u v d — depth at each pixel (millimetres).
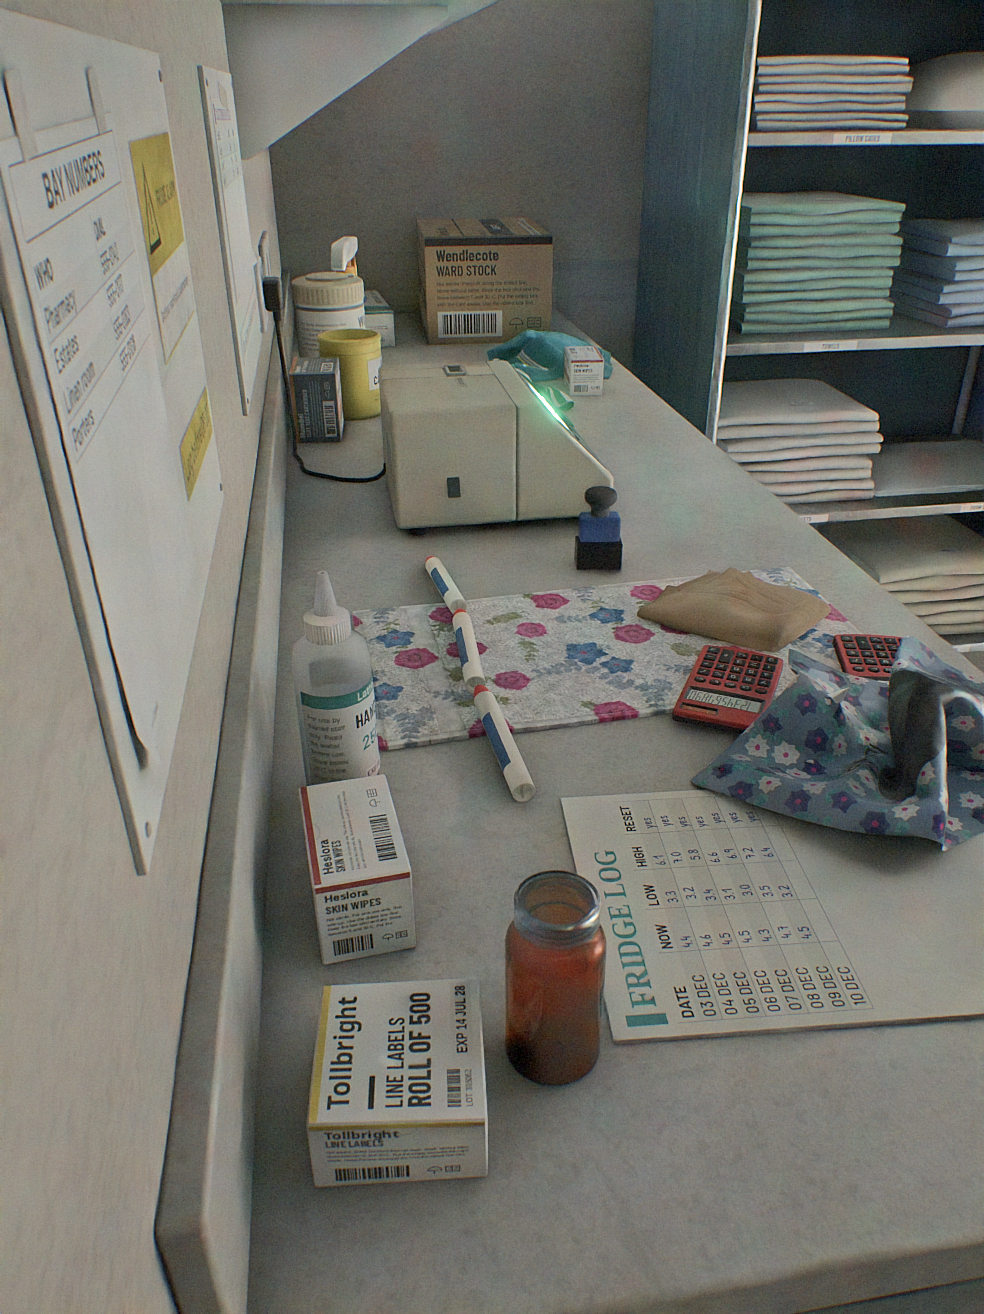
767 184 2260
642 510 1206
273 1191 458
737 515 1191
